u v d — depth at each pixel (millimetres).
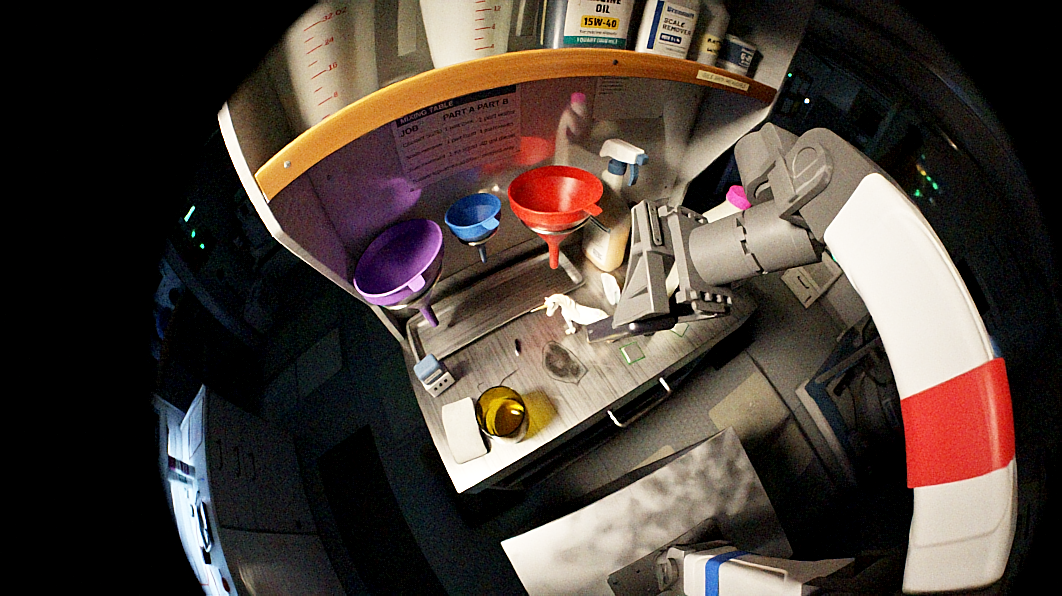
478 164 364
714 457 485
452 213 387
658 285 245
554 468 1313
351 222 286
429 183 336
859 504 1201
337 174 212
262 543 401
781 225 172
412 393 1377
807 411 1672
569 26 163
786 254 182
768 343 1841
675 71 234
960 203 611
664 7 161
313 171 177
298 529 715
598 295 620
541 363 541
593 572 383
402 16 72
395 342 1475
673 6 160
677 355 587
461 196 397
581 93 341
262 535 428
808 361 1842
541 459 911
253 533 373
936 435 60
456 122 278
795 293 2077
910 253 72
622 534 415
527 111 328
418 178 315
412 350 511
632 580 375
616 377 550
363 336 1453
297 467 961
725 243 211
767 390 1687
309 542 745
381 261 356
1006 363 573
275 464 767
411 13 76
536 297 593
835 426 1514
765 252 192
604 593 369
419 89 130
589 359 558
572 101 349
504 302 579
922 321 71
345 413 1245
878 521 898
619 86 354
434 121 255
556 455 903
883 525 871
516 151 384
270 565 375
